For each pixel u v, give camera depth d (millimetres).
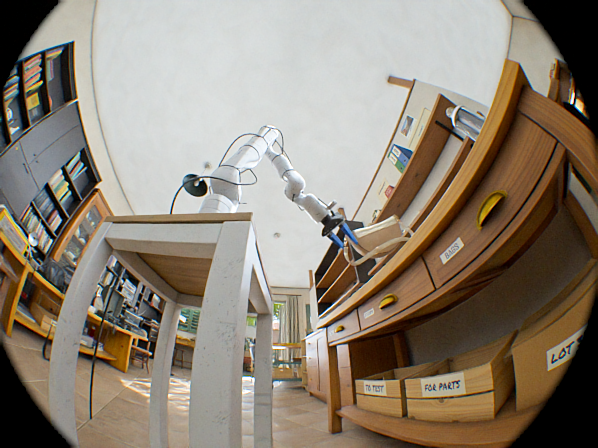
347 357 1014
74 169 1047
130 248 208
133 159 1998
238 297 149
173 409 566
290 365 3443
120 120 1521
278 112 1785
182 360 2707
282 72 1462
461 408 135
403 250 446
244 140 2011
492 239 199
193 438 51
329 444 385
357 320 683
